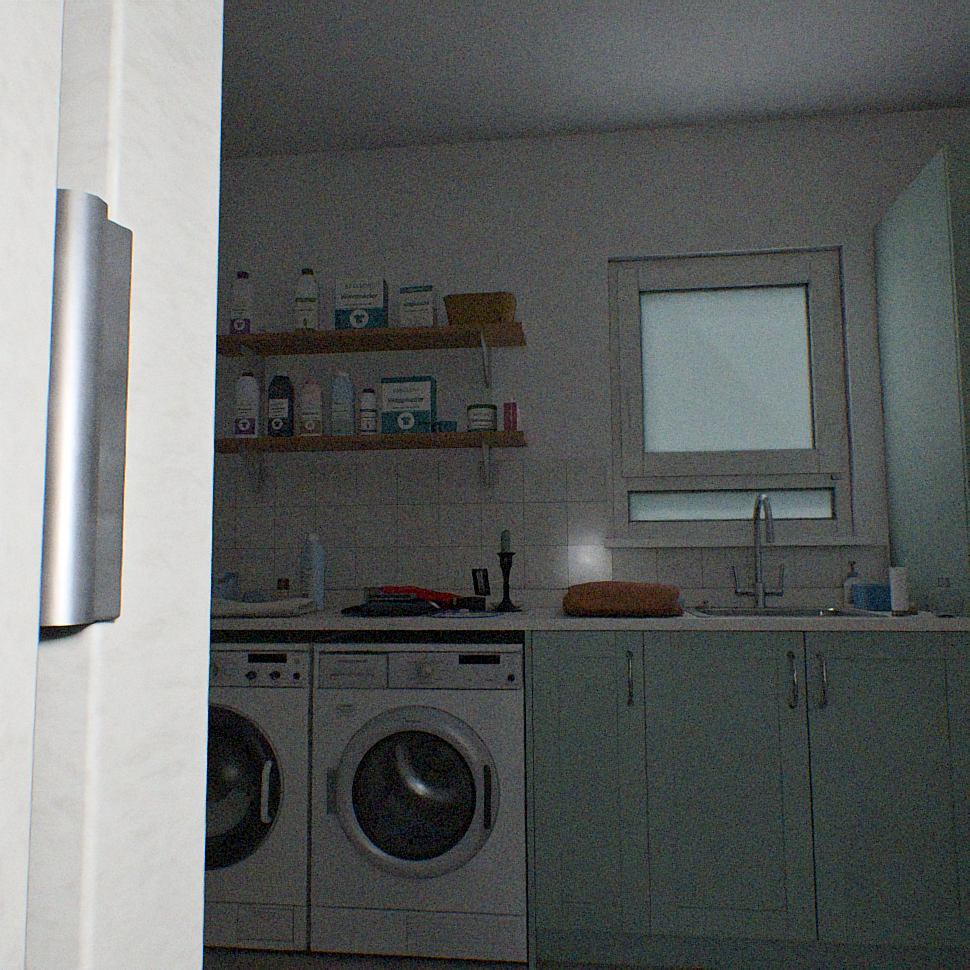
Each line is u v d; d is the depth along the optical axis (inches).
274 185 125.47
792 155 116.26
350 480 119.48
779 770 87.04
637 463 116.00
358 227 123.20
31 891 7.62
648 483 116.30
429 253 121.48
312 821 92.56
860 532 110.54
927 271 95.99
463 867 90.09
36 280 6.33
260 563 119.99
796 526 113.32
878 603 99.04
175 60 8.86
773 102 112.28
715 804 87.51
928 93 110.41
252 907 92.76
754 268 116.49
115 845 7.68
